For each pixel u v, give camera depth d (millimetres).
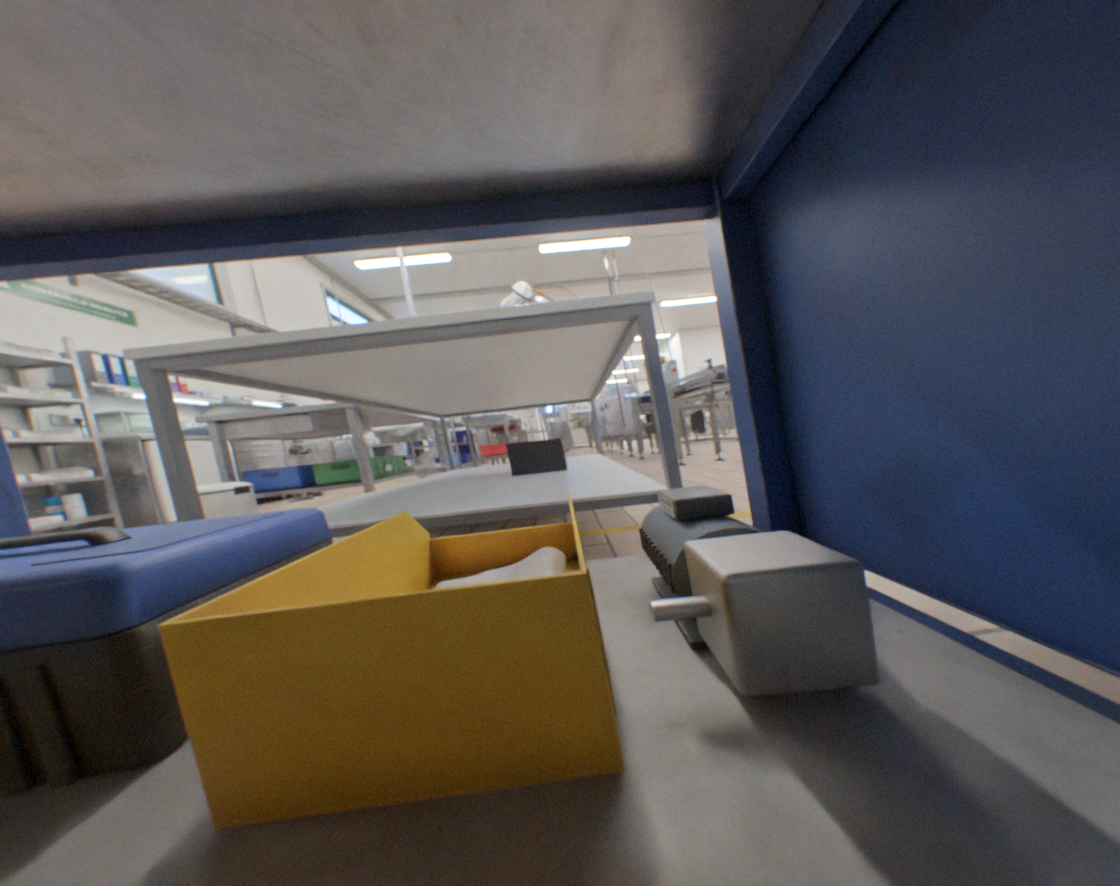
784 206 361
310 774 163
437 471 3673
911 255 252
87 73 242
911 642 238
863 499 334
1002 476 225
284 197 371
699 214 431
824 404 359
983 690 193
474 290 6731
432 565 449
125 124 279
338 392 1340
